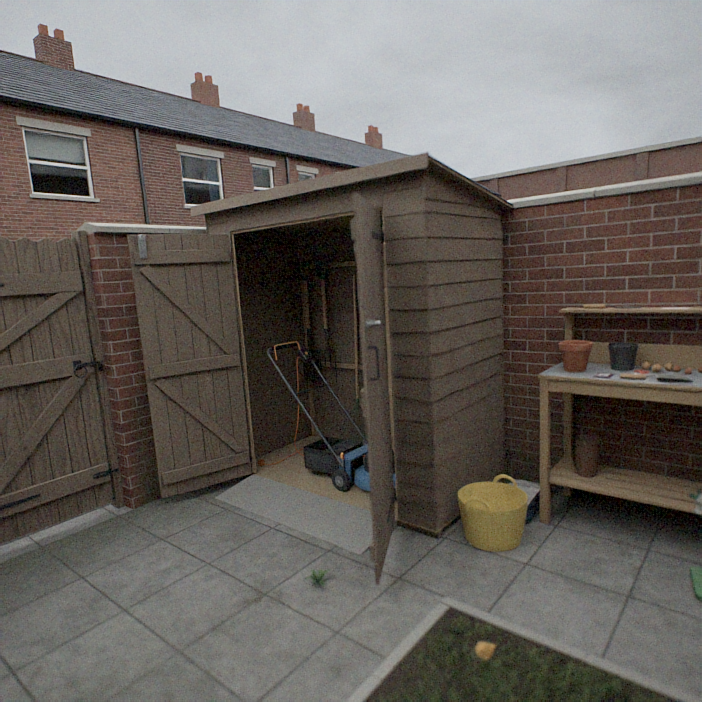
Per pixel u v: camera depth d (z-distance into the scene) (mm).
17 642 2145
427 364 2609
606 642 1945
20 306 2902
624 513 2921
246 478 3663
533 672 1817
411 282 2586
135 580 2548
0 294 2803
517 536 2613
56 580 2590
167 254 3178
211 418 3469
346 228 3927
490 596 2258
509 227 3193
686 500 2495
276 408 4184
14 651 2092
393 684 1802
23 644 2131
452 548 2664
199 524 3100
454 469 2866
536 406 3274
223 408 3511
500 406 3311
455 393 2830
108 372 3258
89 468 3239
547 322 3141
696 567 2331
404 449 2794
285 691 1806
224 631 2136
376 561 2257
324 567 2561
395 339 2712
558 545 2632
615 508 2986
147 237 3119
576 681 1767
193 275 3302
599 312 2813
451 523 2927
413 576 2441
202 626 2175
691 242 2610
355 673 1868
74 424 3167
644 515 2885
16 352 2900
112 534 3040
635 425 2920
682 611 2089
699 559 2438
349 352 4128
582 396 3081
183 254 3233
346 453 3709
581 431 3119
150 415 3424
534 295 3164
